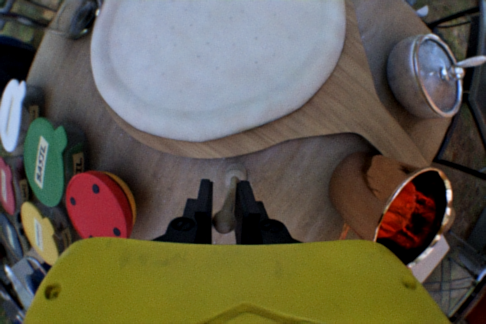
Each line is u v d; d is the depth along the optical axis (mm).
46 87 159
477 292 678
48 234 157
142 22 145
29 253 236
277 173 205
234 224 99
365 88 173
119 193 153
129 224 159
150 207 210
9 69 371
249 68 165
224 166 202
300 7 149
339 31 145
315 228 223
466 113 1018
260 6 148
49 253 166
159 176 202
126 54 155
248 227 89
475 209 1284
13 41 386
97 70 144
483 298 681
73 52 153
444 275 1504
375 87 184
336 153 202
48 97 164
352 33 160
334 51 150
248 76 167
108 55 148
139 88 163
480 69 285
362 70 169
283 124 184
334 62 153
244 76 167
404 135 184
